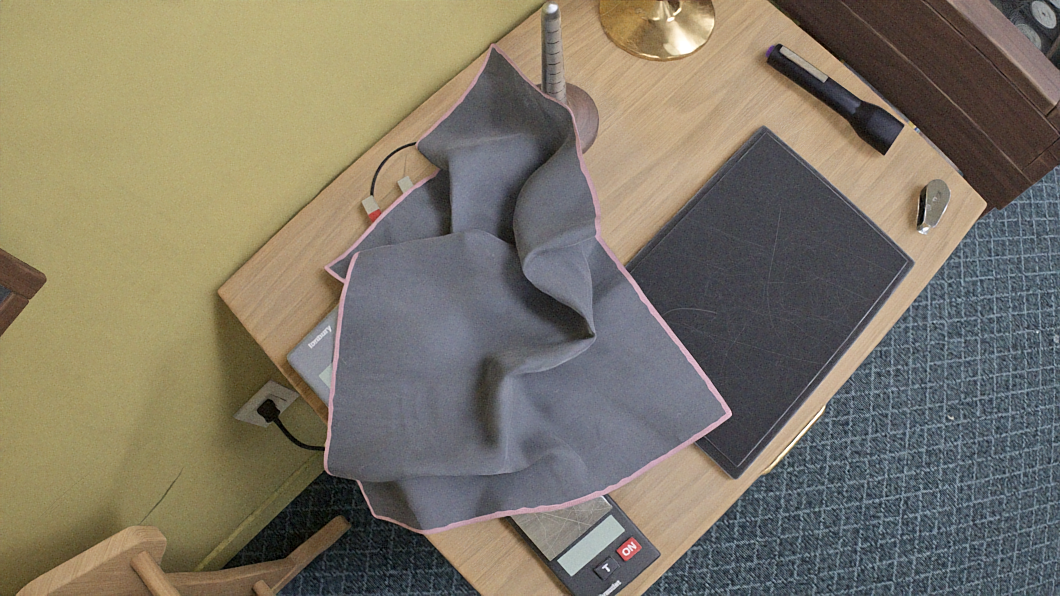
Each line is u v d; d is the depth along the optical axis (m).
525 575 0.637
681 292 0.668
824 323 0.657
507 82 0.704
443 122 0.729
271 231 0.727
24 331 0.529
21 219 0.449
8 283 0.454
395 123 0.751
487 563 0.640
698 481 0.648
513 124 0.711
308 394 0.678
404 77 0.699
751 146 0.700
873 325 0.670
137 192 0.533
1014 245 1.499
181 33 0.451
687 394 0.647
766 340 0.656
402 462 0.609
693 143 0.716
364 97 0.676
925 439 1.420
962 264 1.495
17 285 0.463
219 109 0.539
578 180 0.642
